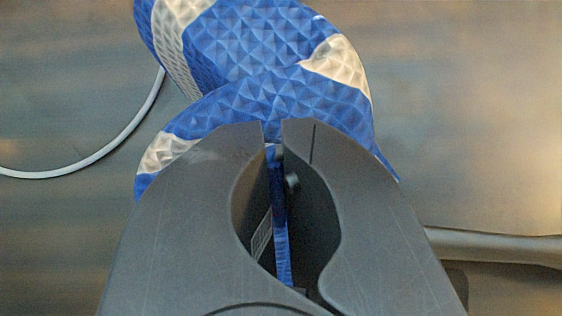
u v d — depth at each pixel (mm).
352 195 86
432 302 63
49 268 300
